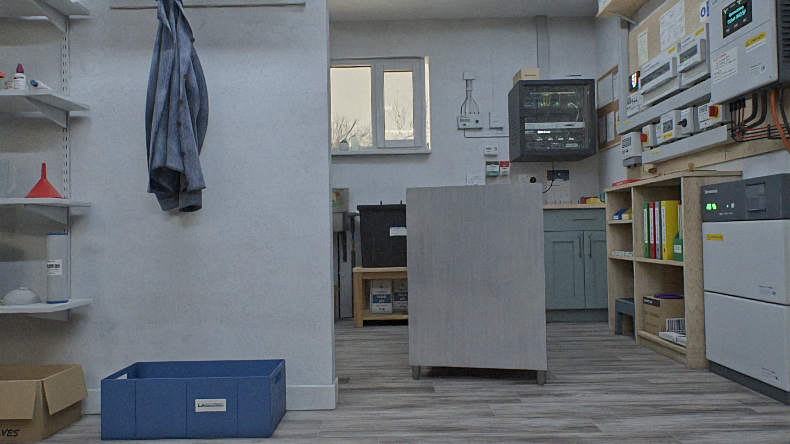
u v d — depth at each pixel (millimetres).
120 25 2226
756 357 2301
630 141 3828
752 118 2448
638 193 3323
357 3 4345
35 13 2187
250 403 1905
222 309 2204
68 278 2195
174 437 1905
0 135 2219
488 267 2527
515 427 1955
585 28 4687
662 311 3100
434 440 1847
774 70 2210
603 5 3868
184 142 2041
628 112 3919
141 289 2206
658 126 3455
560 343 3395
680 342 2851
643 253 3316
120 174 2215
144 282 2207
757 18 2296
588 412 2101
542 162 4666
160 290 2206
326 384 2197
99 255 2209
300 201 2211
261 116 2218
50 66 2224
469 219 2550
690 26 3152
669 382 2489
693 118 3050
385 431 1940
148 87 2043
